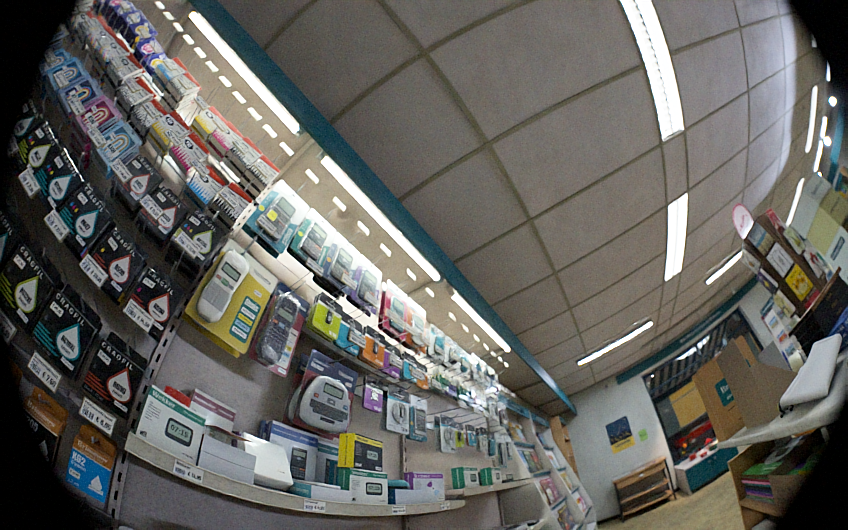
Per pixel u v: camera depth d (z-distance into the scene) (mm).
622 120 1269
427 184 1537
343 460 560
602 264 2042
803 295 416
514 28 979
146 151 536
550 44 1022
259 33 862
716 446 1491
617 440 3064
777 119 896
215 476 242
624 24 867
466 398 1357
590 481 2840
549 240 1844
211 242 533
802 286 429
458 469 885
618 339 2961
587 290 2240
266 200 838
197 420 297
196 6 425
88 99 189
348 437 611
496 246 1851
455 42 1037
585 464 3118
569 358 3107
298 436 601
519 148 1415
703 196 1608
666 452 2331
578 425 3703
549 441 2938
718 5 506
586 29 936
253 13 775
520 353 2004
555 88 1182
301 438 603
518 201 1629
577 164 1476
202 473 225
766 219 749
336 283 980
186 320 491
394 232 1325
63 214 154
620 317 2633
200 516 250
